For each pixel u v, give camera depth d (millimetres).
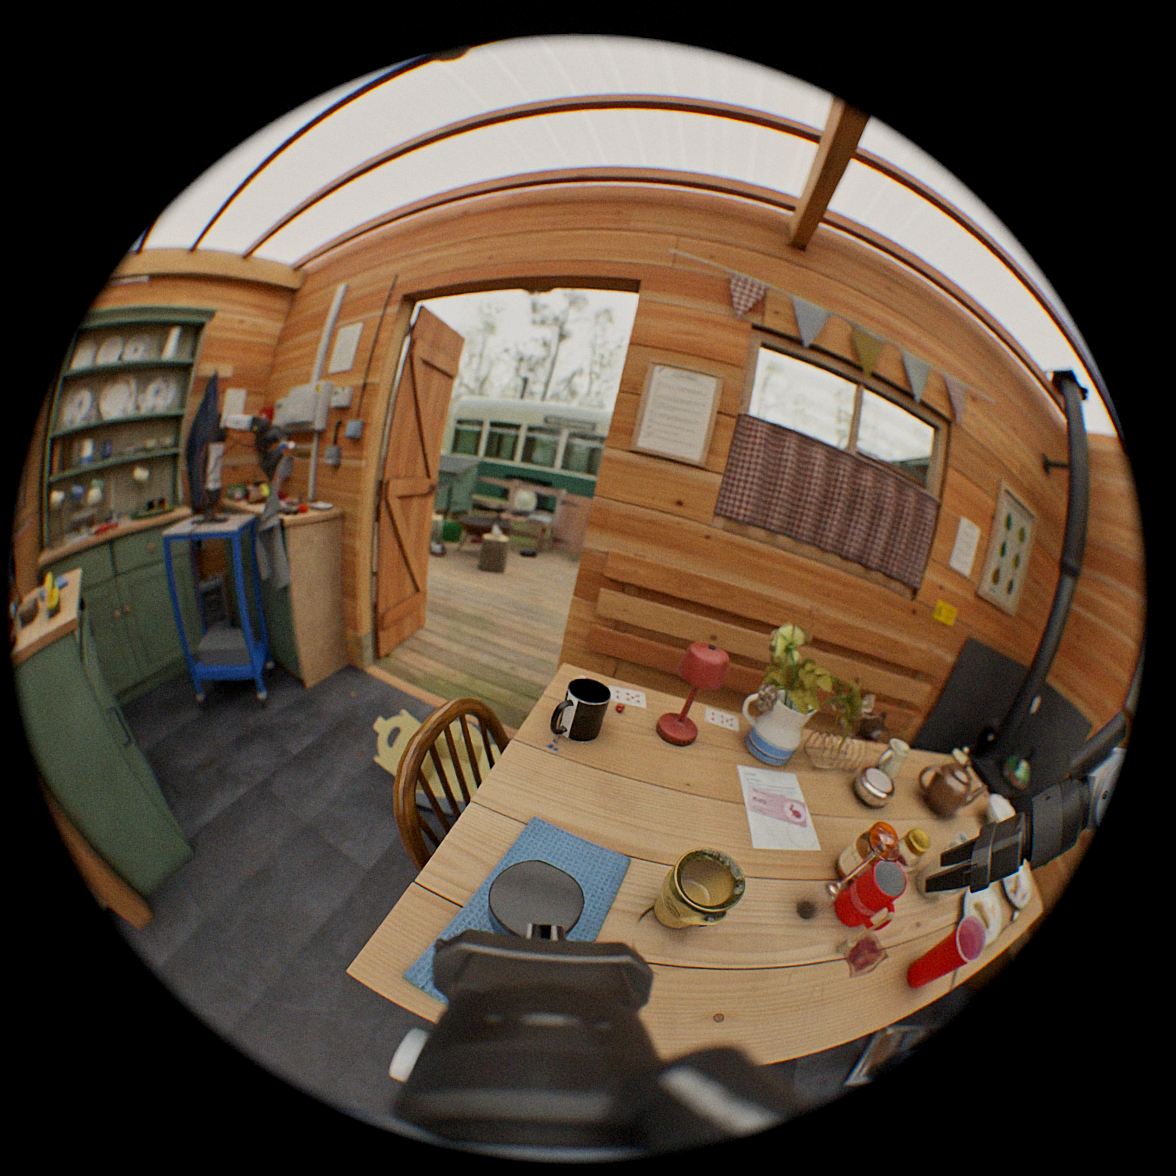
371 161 341
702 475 1034
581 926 286
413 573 2042
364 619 1666
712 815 487
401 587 1961
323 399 1251
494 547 3767
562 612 3198
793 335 795
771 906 311
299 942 405
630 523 1140
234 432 1312
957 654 882
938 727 948
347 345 1188
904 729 1002
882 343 662
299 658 1370
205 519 871
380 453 1431
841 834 428
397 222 913
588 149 493
